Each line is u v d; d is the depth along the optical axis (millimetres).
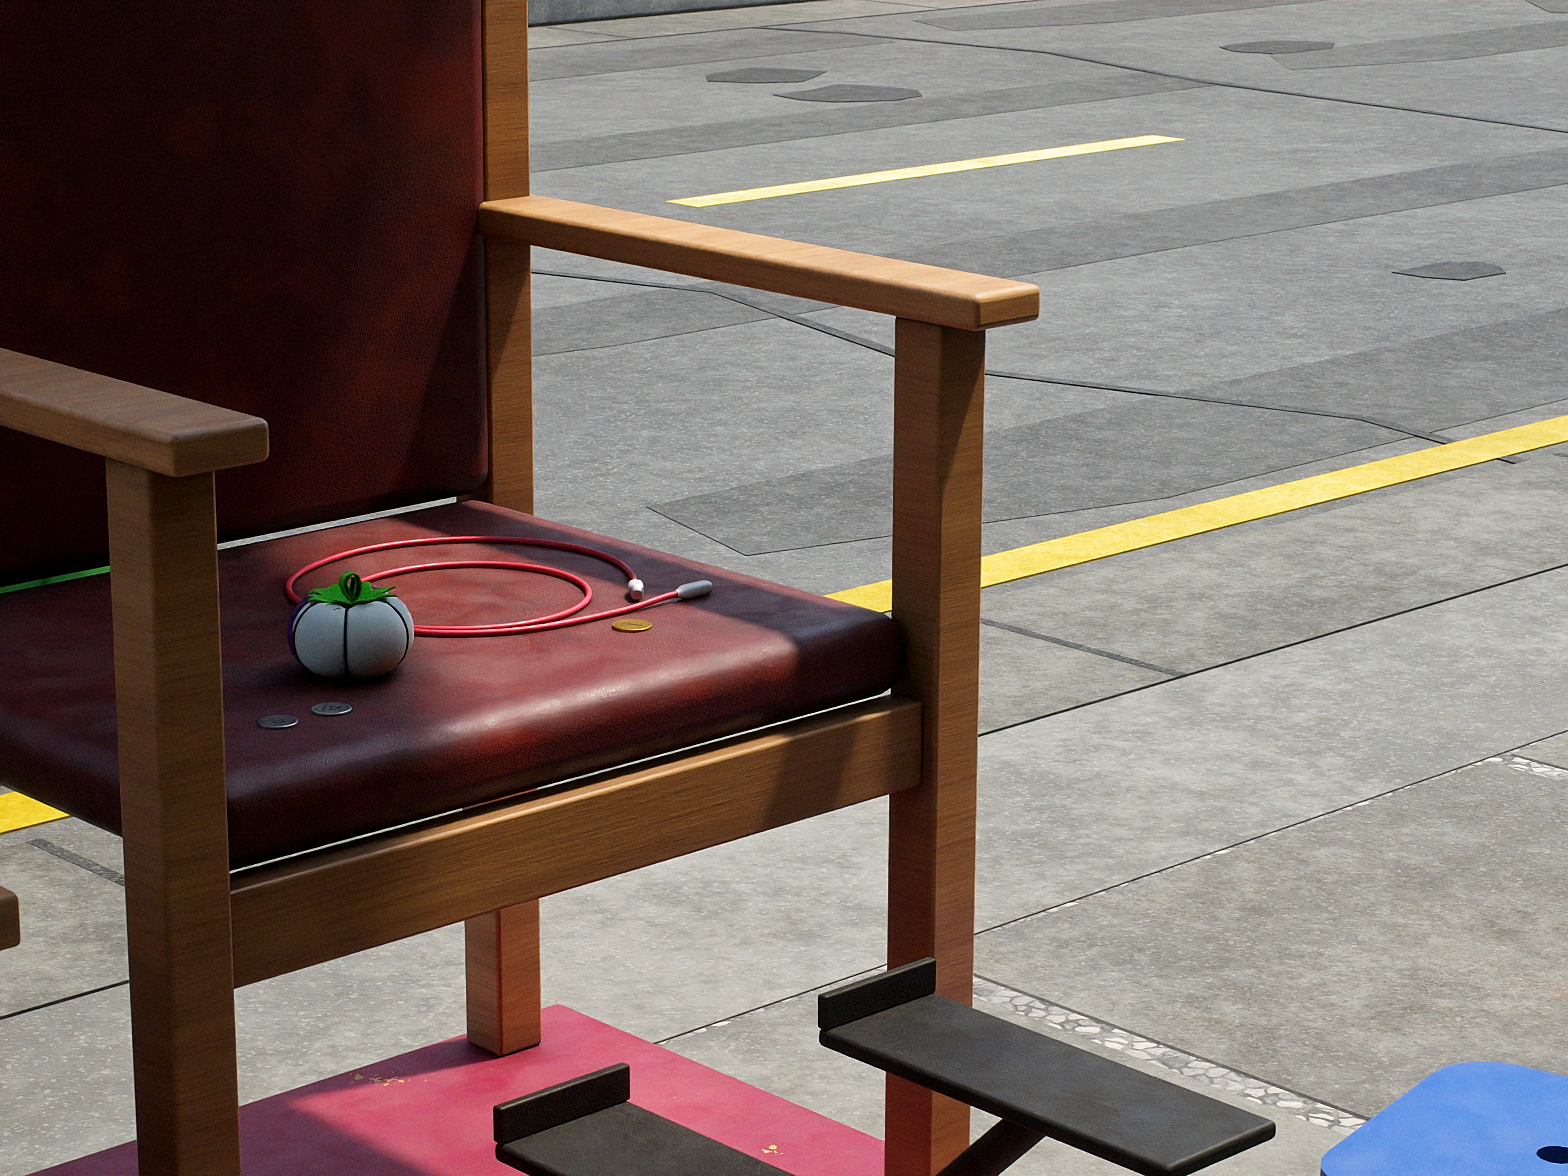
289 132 2551
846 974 3770
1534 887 4037
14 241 2414
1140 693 4767
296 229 2571
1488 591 5279
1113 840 4190
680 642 2355
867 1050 2232
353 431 2641
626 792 2263
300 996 3702
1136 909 3964
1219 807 4308
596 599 2458
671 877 4060
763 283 2468
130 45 2447
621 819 2265
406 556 2569
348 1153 2688
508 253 2716
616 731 2261
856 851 4149
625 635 2371
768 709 2353
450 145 2652
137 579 1984
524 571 2529
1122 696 4753
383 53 2594
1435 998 3709
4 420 2040
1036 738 4572
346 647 2242
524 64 2692
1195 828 4232
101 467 2496
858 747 2401
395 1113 2761
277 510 2608
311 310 2594
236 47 2506
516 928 2853
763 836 4199
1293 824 4251
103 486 2500
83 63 2424
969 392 2395
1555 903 3987
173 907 2025
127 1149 2692
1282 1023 3641
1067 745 4544
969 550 2425
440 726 2182
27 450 2452
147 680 1995
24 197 2413
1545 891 4024
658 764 2299
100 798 2131
